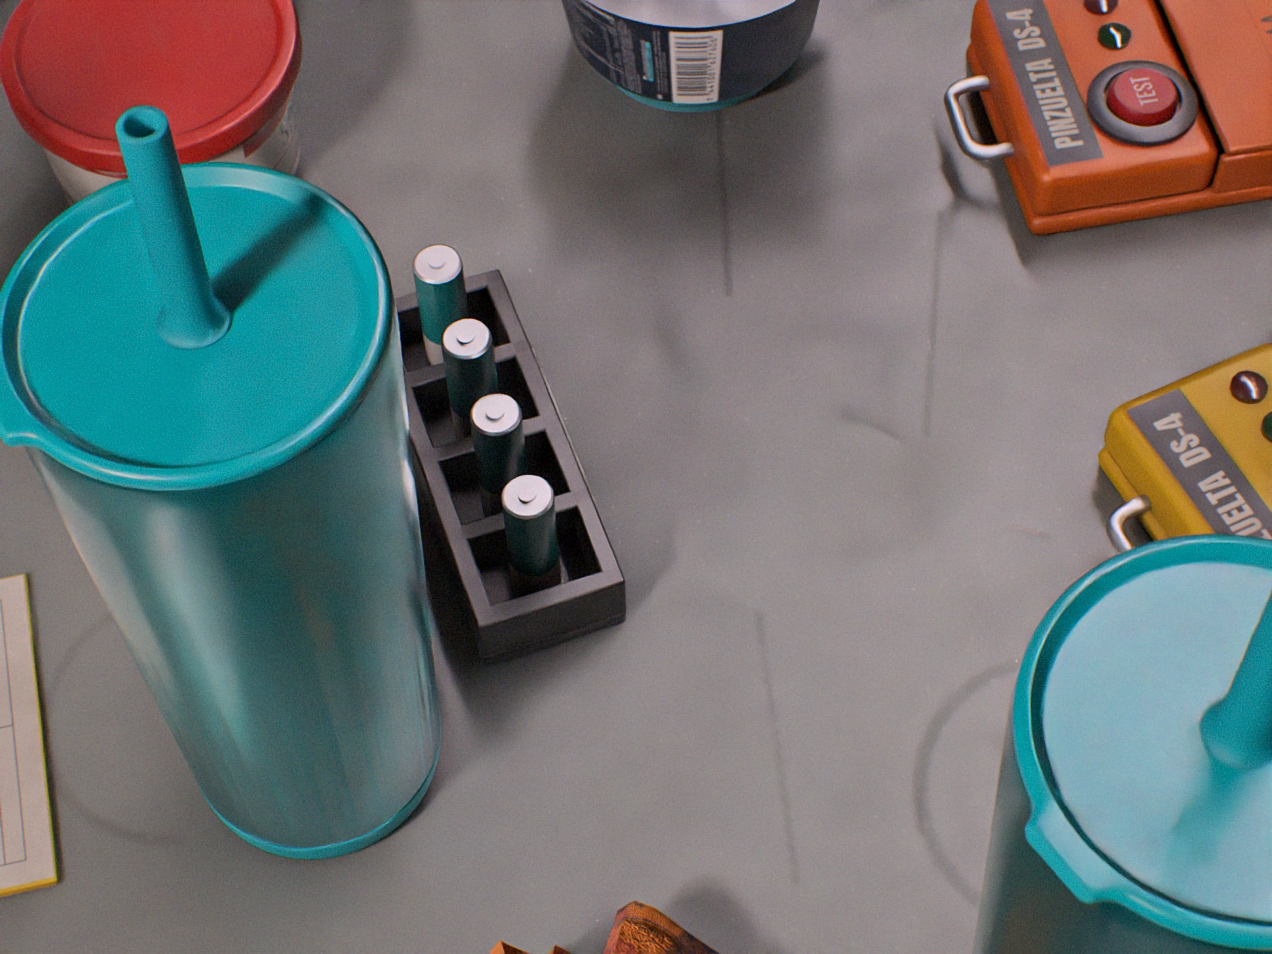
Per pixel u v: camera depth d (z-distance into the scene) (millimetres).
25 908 619
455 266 668
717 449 697
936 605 666
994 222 744
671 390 710
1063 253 736
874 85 778
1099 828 411
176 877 623
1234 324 719
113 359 473
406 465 513
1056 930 433
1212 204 741
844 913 614
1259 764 416
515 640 650
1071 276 731
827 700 649
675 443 699
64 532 685
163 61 718
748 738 643
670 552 677
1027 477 689
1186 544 439
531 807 633
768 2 717
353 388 464
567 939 611
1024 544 676
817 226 745
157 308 480
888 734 643
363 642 534
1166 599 436
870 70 782
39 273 486
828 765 638
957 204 749
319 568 496
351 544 498
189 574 484
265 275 484
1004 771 434
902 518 682
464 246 743
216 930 615
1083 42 747
